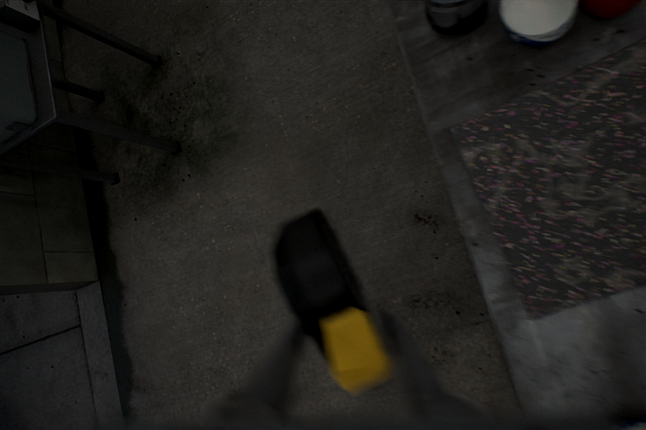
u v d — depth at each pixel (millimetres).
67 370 2064
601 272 523
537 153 560
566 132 549
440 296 1426
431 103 623
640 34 530
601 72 539
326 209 1609
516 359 556
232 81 1821
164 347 1850
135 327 1921
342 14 1645
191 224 1847
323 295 211
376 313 1504
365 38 1601
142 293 1921
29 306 2203
